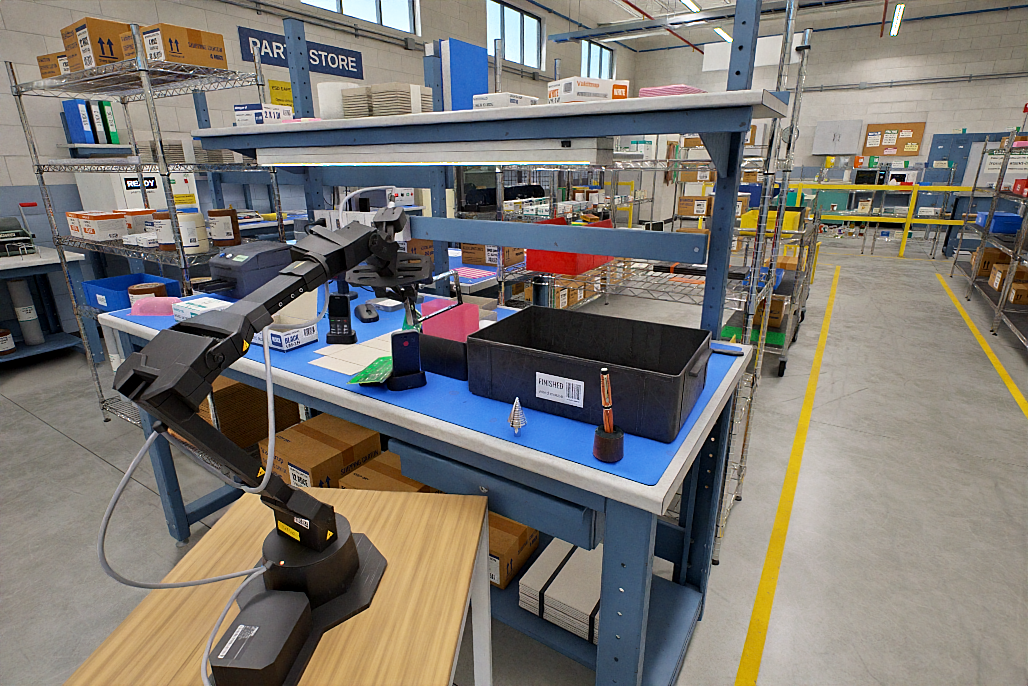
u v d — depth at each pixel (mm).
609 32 8316
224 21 4722
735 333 3665
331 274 736
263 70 5093
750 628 1594
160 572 1831
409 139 1340
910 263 7162
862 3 8535
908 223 7483
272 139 1627
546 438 902
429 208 6385
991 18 9355
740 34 1185
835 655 1506
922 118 10211
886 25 10130
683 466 824
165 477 1843
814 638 1560
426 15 6768
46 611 1675
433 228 1778
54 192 3915
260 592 713
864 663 1482
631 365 1172
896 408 2997
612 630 906
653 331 1124
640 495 760
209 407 2176
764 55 1740
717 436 1435
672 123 993
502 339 1163
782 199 1814
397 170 2182
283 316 1450
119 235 2493
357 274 895
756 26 1187
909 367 3586
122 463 2502
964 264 6013
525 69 8858
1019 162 6771
